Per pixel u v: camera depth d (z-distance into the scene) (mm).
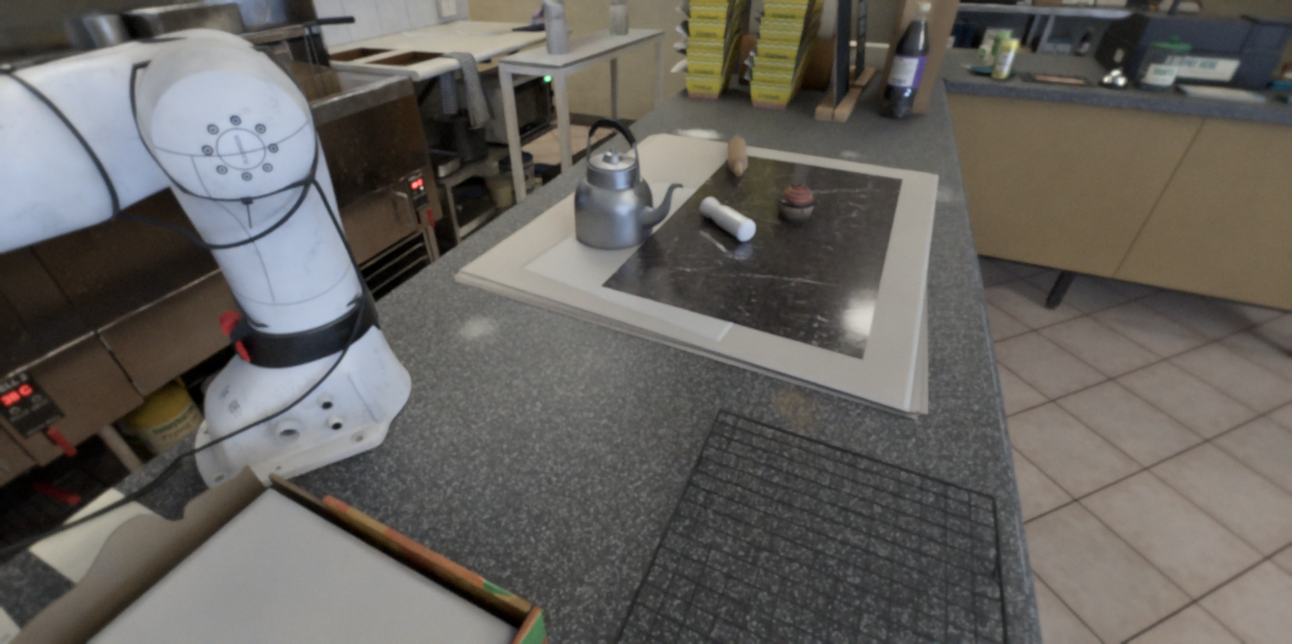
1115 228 1914
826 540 470
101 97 395
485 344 709
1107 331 2074
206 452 552
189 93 331
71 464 1646
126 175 417
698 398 618
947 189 1093
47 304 1201
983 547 460
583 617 422
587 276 829
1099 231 1941
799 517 490
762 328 710
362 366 550
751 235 902
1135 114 1724
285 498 464
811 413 595
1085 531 1387
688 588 439
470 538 480
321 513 472
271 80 363
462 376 658
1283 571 1274
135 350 1384
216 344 1574
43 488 1373
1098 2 3461
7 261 1124
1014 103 1854
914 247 882
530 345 705
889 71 1470
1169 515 1415
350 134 1825
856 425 579
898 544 449
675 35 3747
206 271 1502
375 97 1868
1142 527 1389
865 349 672
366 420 575
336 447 554
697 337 699
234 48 378
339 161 1810
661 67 2996
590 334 721
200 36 409
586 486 523
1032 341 2036
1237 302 1898
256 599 392
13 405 1182
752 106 1632
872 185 1095
